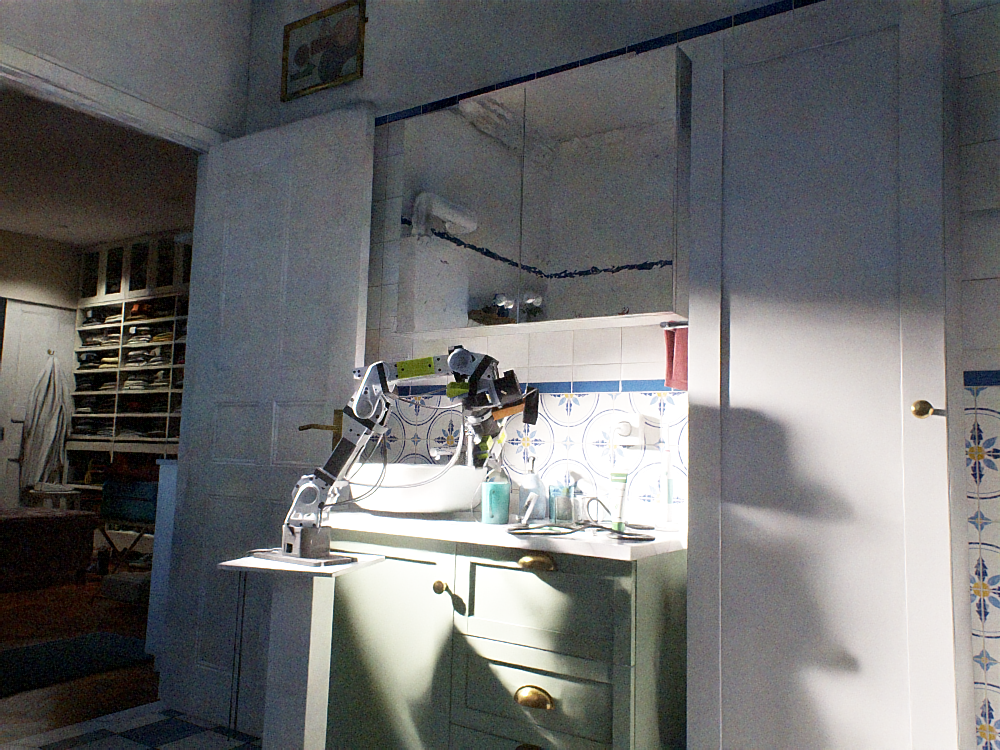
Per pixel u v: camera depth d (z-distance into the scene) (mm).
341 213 2628
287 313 2744
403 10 2790
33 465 7129
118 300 7119
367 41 2877
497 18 2551
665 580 1761
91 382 7279
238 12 3218
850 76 1595
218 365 2921
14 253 7071
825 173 1603
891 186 1532
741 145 1705
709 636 1635
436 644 1883
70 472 7316
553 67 2412
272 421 2721
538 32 2455
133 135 4749
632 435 2104
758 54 1696
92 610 4524
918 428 1460
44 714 2819
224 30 3160
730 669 1614
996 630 1654
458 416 2477
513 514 2306
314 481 1774
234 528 2790
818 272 1591
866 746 1467
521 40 2489
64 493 6818
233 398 2848
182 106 2994
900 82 1535
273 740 1722
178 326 6636
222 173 3008
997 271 1712
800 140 1637
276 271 2784
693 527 1675
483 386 1750
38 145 4977
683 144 2032
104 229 6884
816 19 1636
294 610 1739
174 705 2861
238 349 2873
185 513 2937
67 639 3822
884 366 1508
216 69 3122
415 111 2697
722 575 1640
